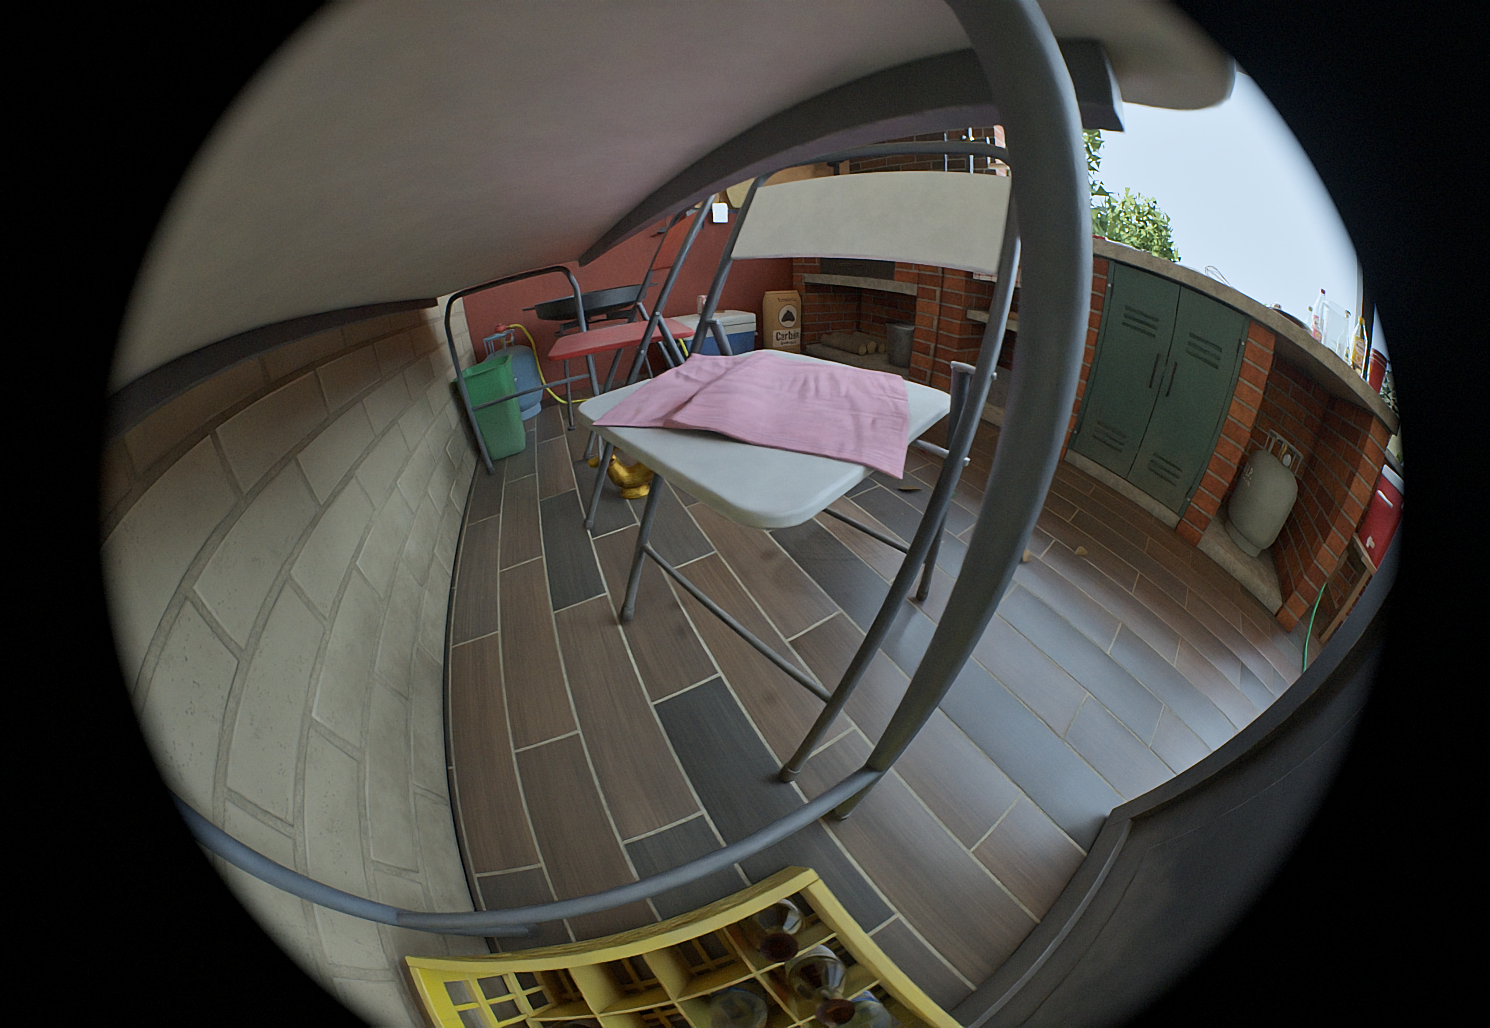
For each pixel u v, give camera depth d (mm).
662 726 519
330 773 145
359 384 465
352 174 58
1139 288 655
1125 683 439
